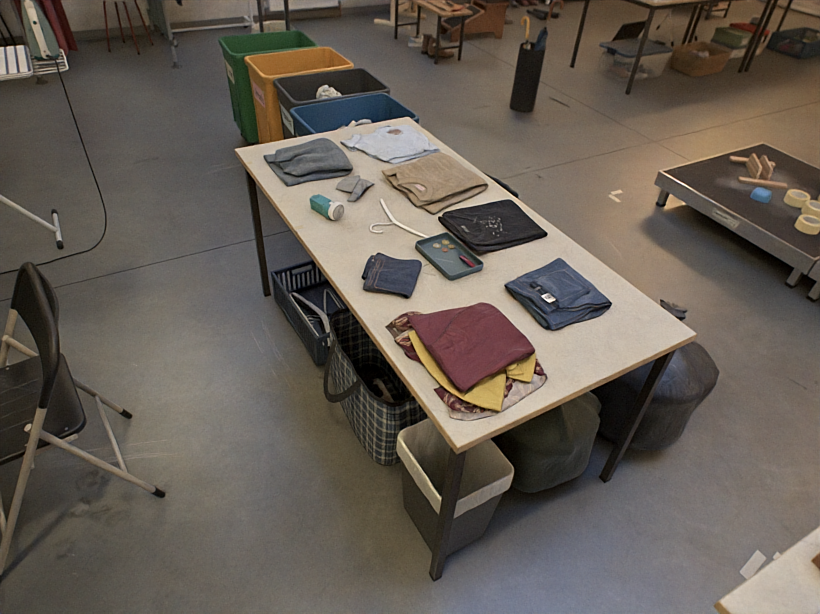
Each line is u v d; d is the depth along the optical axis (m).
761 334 2.716
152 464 2.034
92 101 4.366
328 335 2.337
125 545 1.811
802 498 2.057
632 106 4.821
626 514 1.976
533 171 3.852
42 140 3.848
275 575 1.763
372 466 2.071
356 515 1.925
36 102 4.303
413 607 1.712
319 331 2.575
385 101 3.031
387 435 1.919
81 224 3.130
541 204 3.529
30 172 3.523
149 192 3.414
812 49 6.055
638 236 3.309
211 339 2.515
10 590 1.693
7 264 2.839
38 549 1.788
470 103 4.699
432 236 1.841
